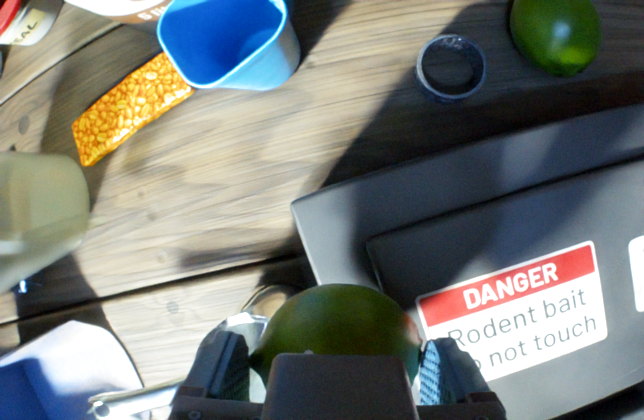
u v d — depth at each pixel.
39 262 0.294
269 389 0.085
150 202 0.289
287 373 0.090
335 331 0.153
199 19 0.197
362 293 0.169
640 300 0.225
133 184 0.284
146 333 0.315
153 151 0.279
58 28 0.238
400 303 0.220
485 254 0.215
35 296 0.303
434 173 0.213
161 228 0.294
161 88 0.254
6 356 0.234
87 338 0.309
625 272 0.221
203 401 0.107
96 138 0.258
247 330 0.312
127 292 0.320
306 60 0.269
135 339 0.316
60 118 0.263
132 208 0.289
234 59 0.259
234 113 0.276
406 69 0.274
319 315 0.156
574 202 0.210
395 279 0.217
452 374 0.147
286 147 0.285
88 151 0.260
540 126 0.209
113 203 0.287
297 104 0.277
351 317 0.157
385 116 0.282
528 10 0.222
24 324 0.309
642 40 0.269
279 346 0.153
